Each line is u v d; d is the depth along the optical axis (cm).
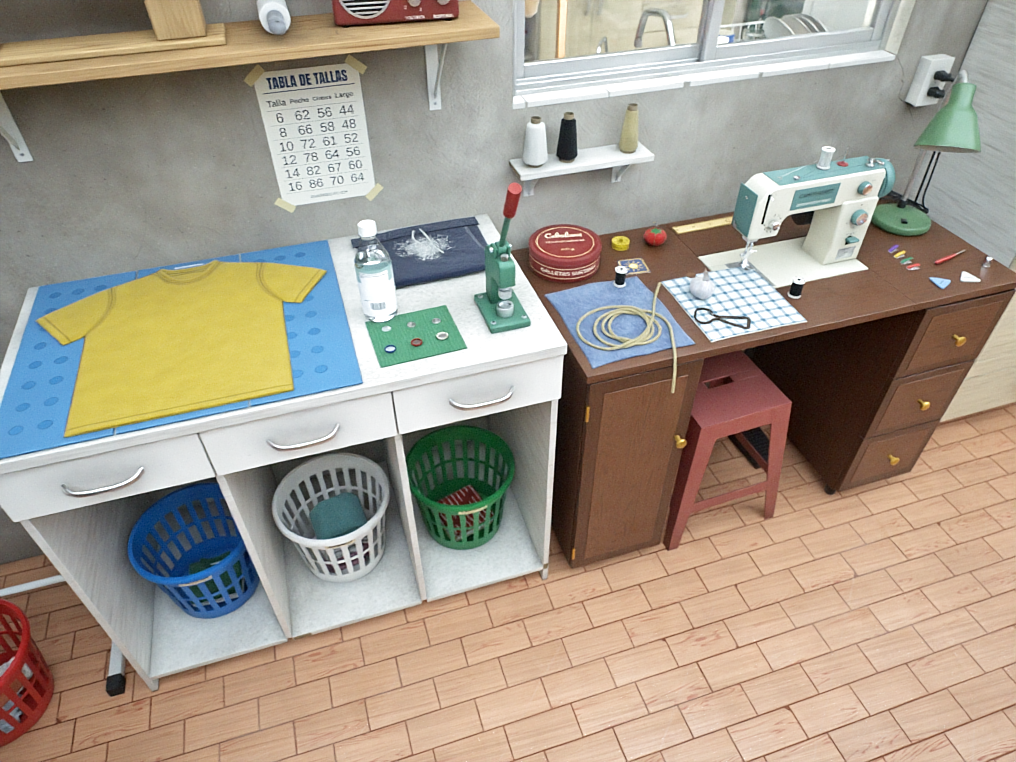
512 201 116.6
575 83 163.7
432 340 135.1
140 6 125.4
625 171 178.5
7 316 154.3
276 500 176.8
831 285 165.7
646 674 173.3
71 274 152.6
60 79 111.7
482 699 169.2
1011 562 196.1
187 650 172.5
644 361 145.6
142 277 151.8
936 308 163.7
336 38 122.3
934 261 173.1
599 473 164.9
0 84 109.7
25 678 157.8
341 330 137.2
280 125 145.4
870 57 179.2
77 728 165.1
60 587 193.5
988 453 226.7
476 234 163.7
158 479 126.6
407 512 157.0
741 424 179.0
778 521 207.5
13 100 128.7
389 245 160.5
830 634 180.7
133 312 141.7
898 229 181.4
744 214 158.9
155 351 132.2
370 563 185.0
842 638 179.8
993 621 182.9
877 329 178.8
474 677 173.2
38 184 138.9
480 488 207.1
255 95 140.5
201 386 124.6
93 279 151.8
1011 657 175.6
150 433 118.1
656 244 178.3
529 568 188.9
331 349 132.8
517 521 200.6
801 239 181.6
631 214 187.7
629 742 161.4
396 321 139.8
